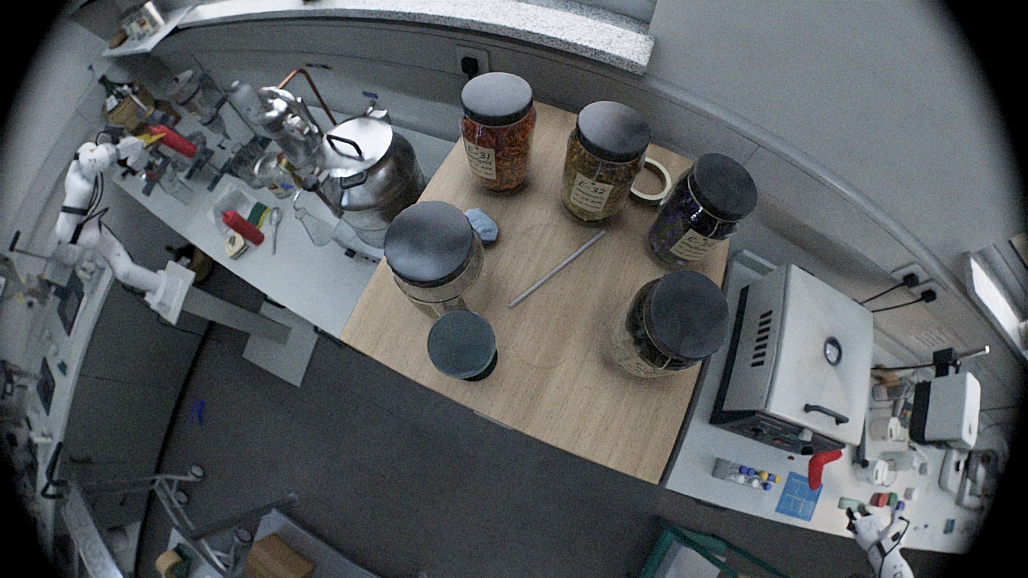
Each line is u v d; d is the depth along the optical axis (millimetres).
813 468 759
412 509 1560
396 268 346
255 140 1152
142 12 593
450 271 344
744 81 504
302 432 1675
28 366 844
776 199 664
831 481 740
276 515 1320
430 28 661
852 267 721
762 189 665
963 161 282
